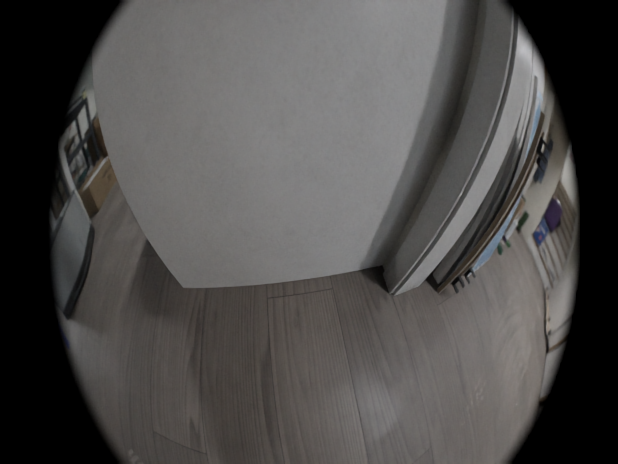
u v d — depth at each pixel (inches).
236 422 8.22
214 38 3.51
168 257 10.28
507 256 24.94
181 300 12.83
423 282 17.93
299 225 11.44
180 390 8.06
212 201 8.48
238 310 13.80
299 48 4.79
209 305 13.40
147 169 5.58
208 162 6.95
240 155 7.29
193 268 11.92
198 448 5.59
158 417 5.37
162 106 4.20
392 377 11.62
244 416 8.70
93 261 9.01
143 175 5.63
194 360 10.12
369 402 10.39
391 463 6.67
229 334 12.36
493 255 23.66
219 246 10.99
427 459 5.91
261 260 13.11
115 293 9.48
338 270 16.94
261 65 4.92
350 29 4.41
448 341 13.32
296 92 6.03
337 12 3.88
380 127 7.75
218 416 8.06
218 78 4.68
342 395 10.76
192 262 11.40
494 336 12.50
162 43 2.39
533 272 23.86
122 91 2.24
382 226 13.63
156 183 6.34
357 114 7.15
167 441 4.40
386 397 10.57
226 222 9.75
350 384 11.33
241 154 7.27
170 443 4.45
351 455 7.61
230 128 6.28
